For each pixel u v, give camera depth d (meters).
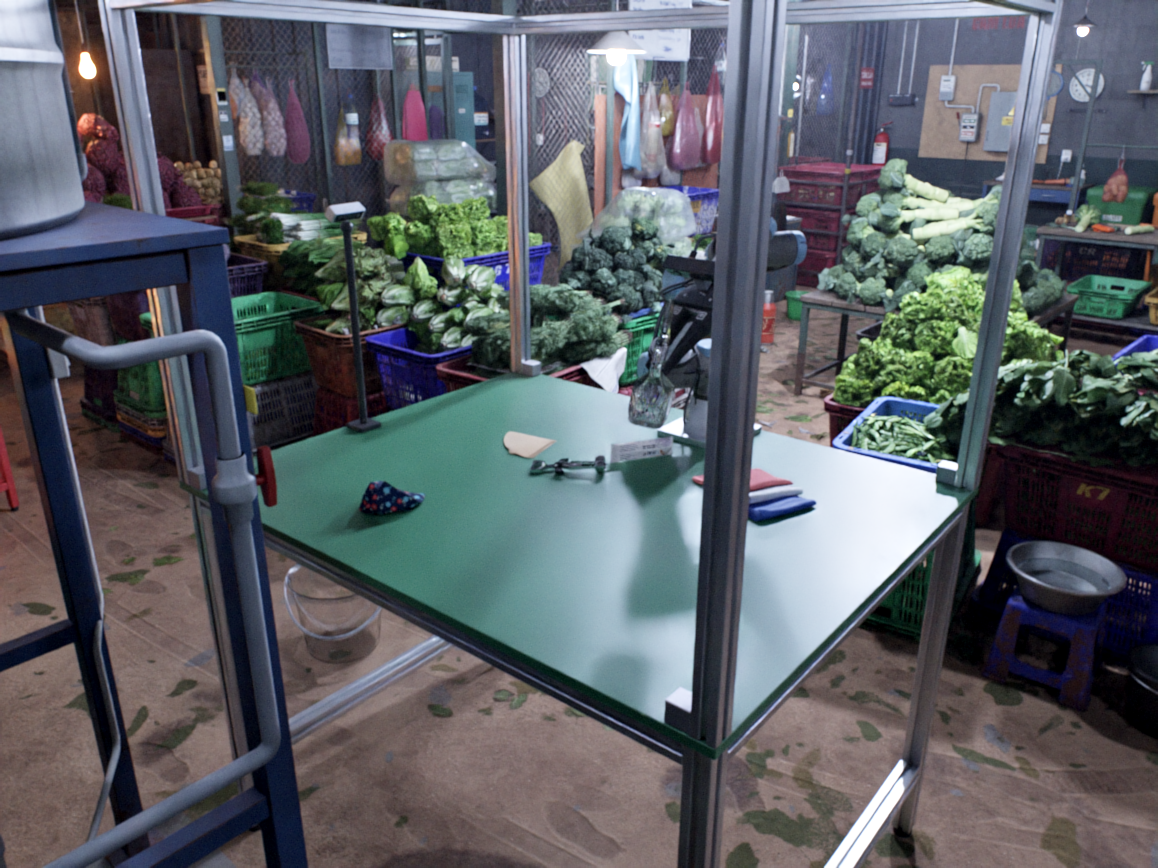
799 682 1.344
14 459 4.359
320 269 4.481
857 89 7.360
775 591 1.490
